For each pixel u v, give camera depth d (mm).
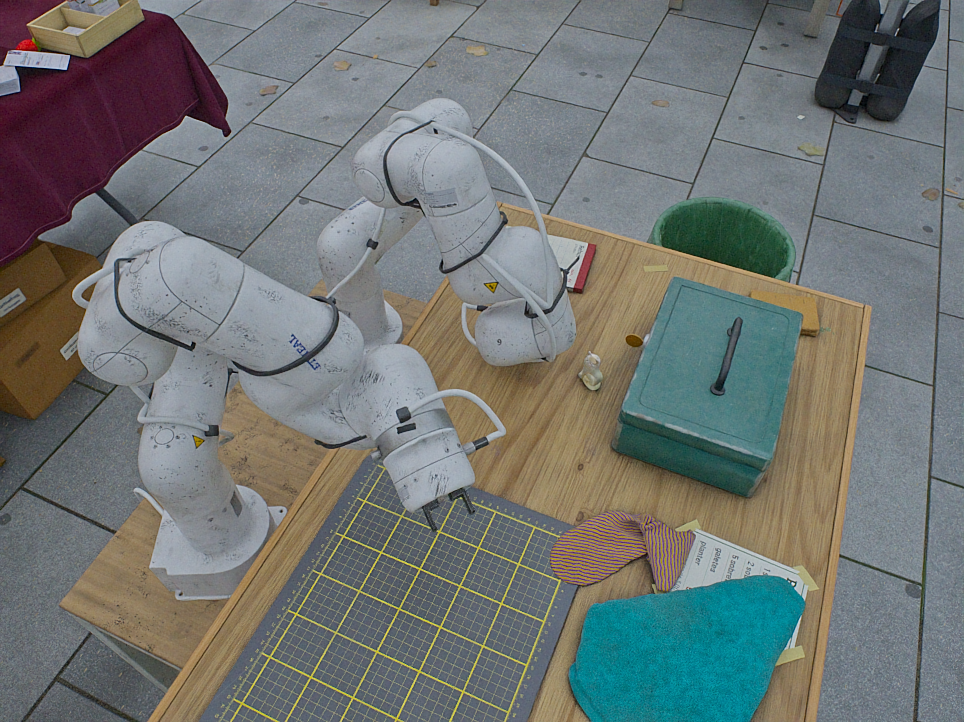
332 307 652
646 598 782
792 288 1123
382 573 820
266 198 2414
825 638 781
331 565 826
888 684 1453
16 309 1734
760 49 3086
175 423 770
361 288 1021
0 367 1693
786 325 950
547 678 754
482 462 918
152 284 560
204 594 931
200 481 779
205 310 576
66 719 1396
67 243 2267
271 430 1105
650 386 884
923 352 2014
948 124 2742
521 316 875
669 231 1425
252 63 2970
